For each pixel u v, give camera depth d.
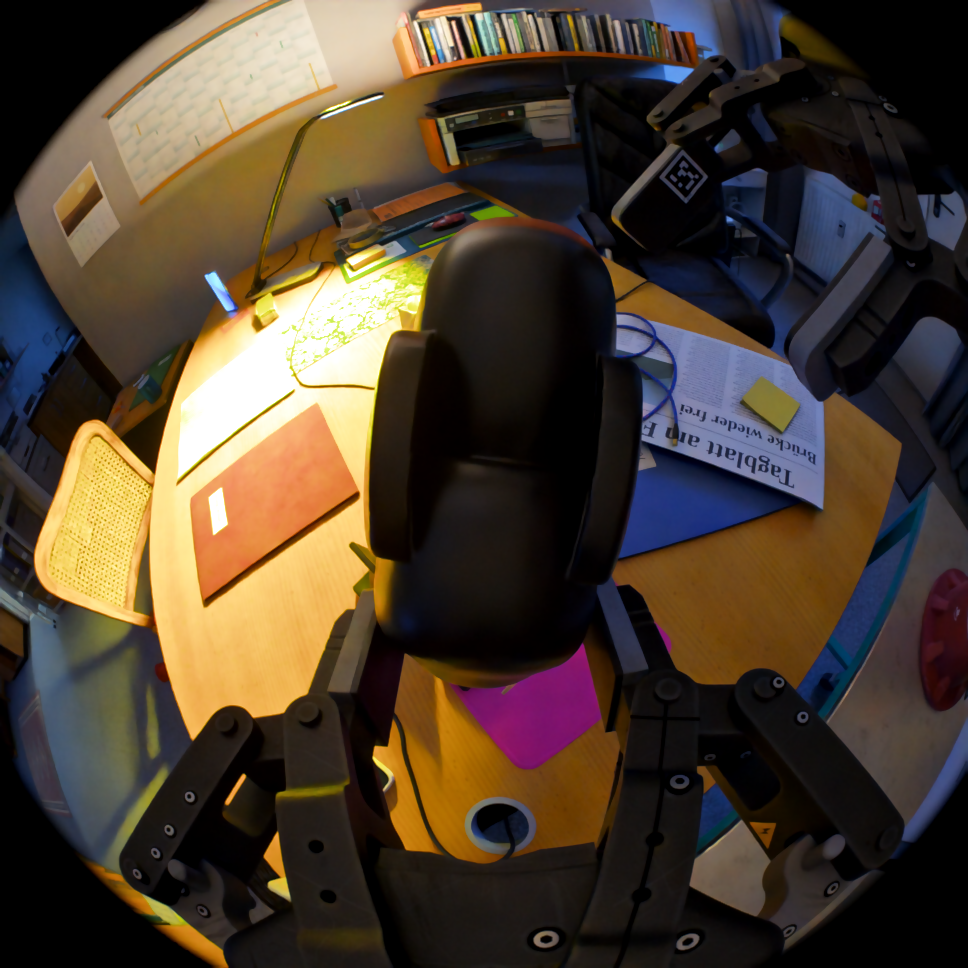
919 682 0.214
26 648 1.379
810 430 0.448
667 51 0.680
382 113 0.974
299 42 0.573
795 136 0.054
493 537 0.067
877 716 0.225
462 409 0.083
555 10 0.554
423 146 1.139
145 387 1.106
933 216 0.508
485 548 0.067
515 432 0.082
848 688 0.264
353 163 1.116
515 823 0.824
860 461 0.425
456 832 0.309
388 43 0.709
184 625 0.493
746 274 1.843
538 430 0.082
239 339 0.918
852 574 0.354
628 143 0.935
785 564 0.390
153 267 1.072
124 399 1.322
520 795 0.325
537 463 0.085
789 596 0.370
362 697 0.072
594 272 0.088
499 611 0.066
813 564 0.379
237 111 0.729
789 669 0.327
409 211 1.132
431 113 0.933
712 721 0.057
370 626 0.088
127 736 1.032
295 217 1.215
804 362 0.057
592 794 0.312
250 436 0.681
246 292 1.112
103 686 1.186
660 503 0.461
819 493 0.404
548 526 0.070
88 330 1.073
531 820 0.306
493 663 0.067
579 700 0.369
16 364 1.359
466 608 0.066
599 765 0.329
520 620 0.066
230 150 0.859
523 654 0.068
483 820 0.382
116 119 0.381
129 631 1.347
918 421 1.129
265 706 0.412
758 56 0.726
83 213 0.633
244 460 0.642
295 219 1.222
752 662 0.345
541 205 1.472
